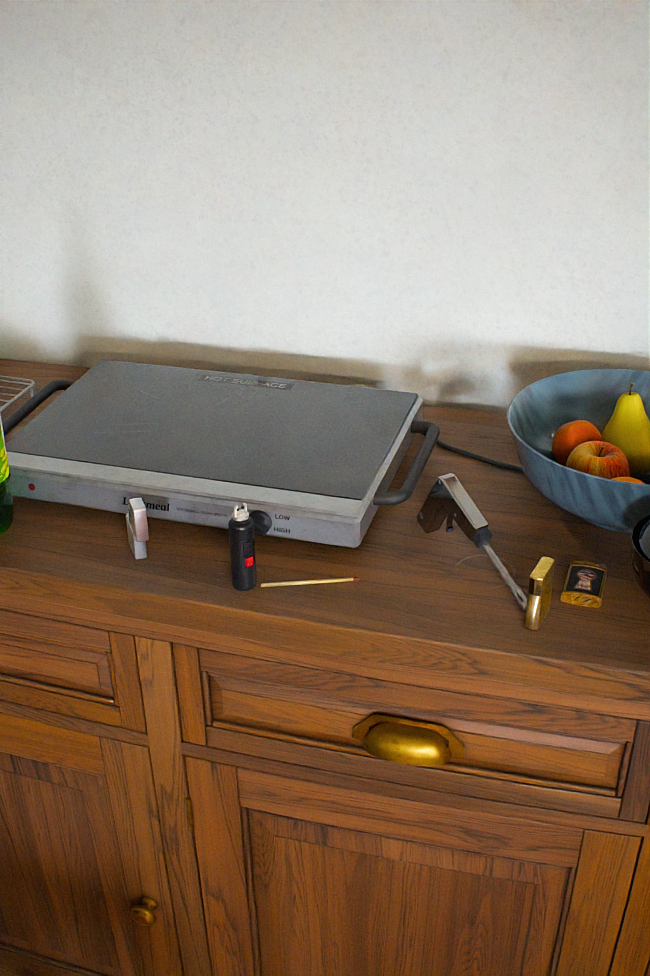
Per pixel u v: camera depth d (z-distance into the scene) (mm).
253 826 1285
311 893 1305
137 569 1157
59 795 1352
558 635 1052
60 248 1555
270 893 1331
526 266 1384
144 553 1170
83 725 1275
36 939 1530
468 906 1243
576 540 1195
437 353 1472
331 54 1328
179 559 1173
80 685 1252
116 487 1212
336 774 1197
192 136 1426
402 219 1401
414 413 1359
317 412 1346
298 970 1387
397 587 1125
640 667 1007
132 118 1436
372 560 1168
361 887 1276
